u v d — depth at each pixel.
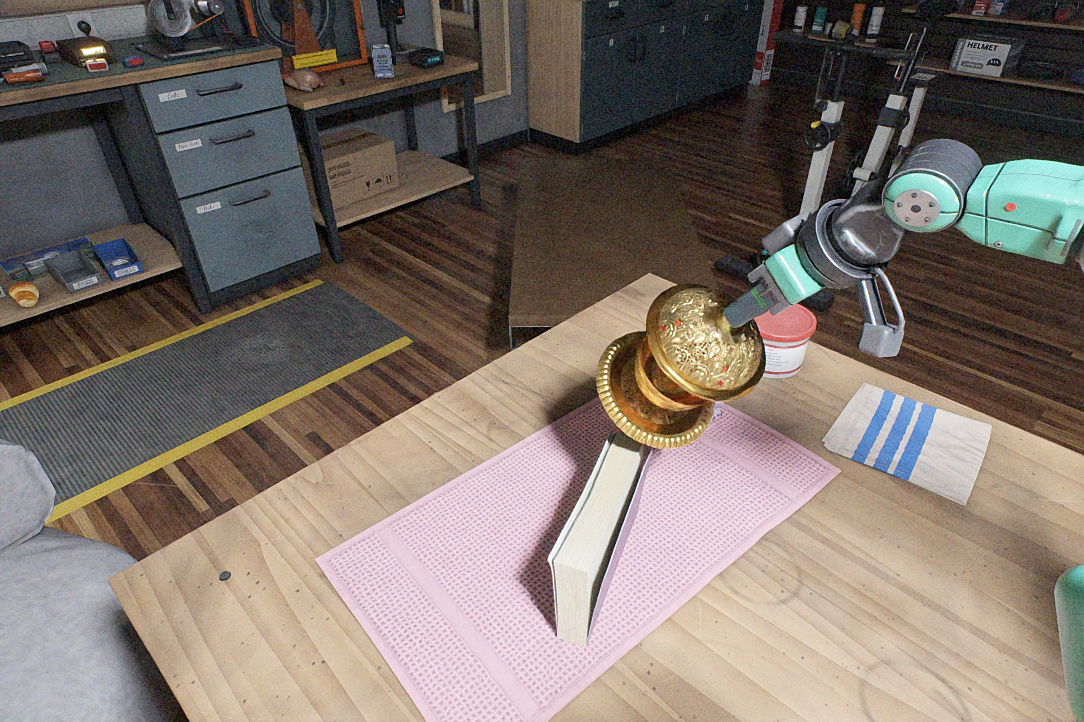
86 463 2.079
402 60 3.119
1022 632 0.667
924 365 2.442
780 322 0.967
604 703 0.612
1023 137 4.312
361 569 0.724
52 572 1.126
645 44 4.064
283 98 2.608
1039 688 0.624
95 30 2.531
